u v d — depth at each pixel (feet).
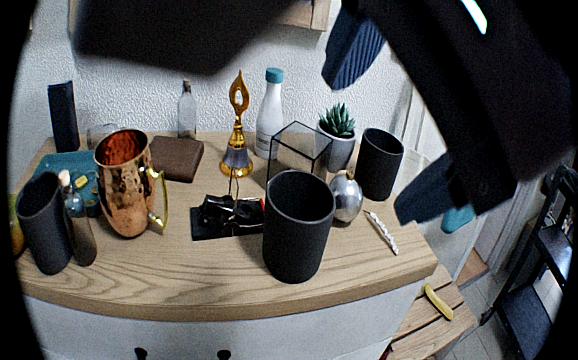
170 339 0.932
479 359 3.767
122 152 1.060
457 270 4.150
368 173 1.496
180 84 1.667
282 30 1.707
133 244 0.985
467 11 0.182
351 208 1.244
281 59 1.795
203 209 1.159
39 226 0.607
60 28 1.150
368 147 1.462
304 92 1.948
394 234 1.349
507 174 0.205
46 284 0.659
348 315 1.171
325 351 1.289
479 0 0.165
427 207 0.353
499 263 5.492
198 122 1.821
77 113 1.462
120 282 0.833
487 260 5.927
